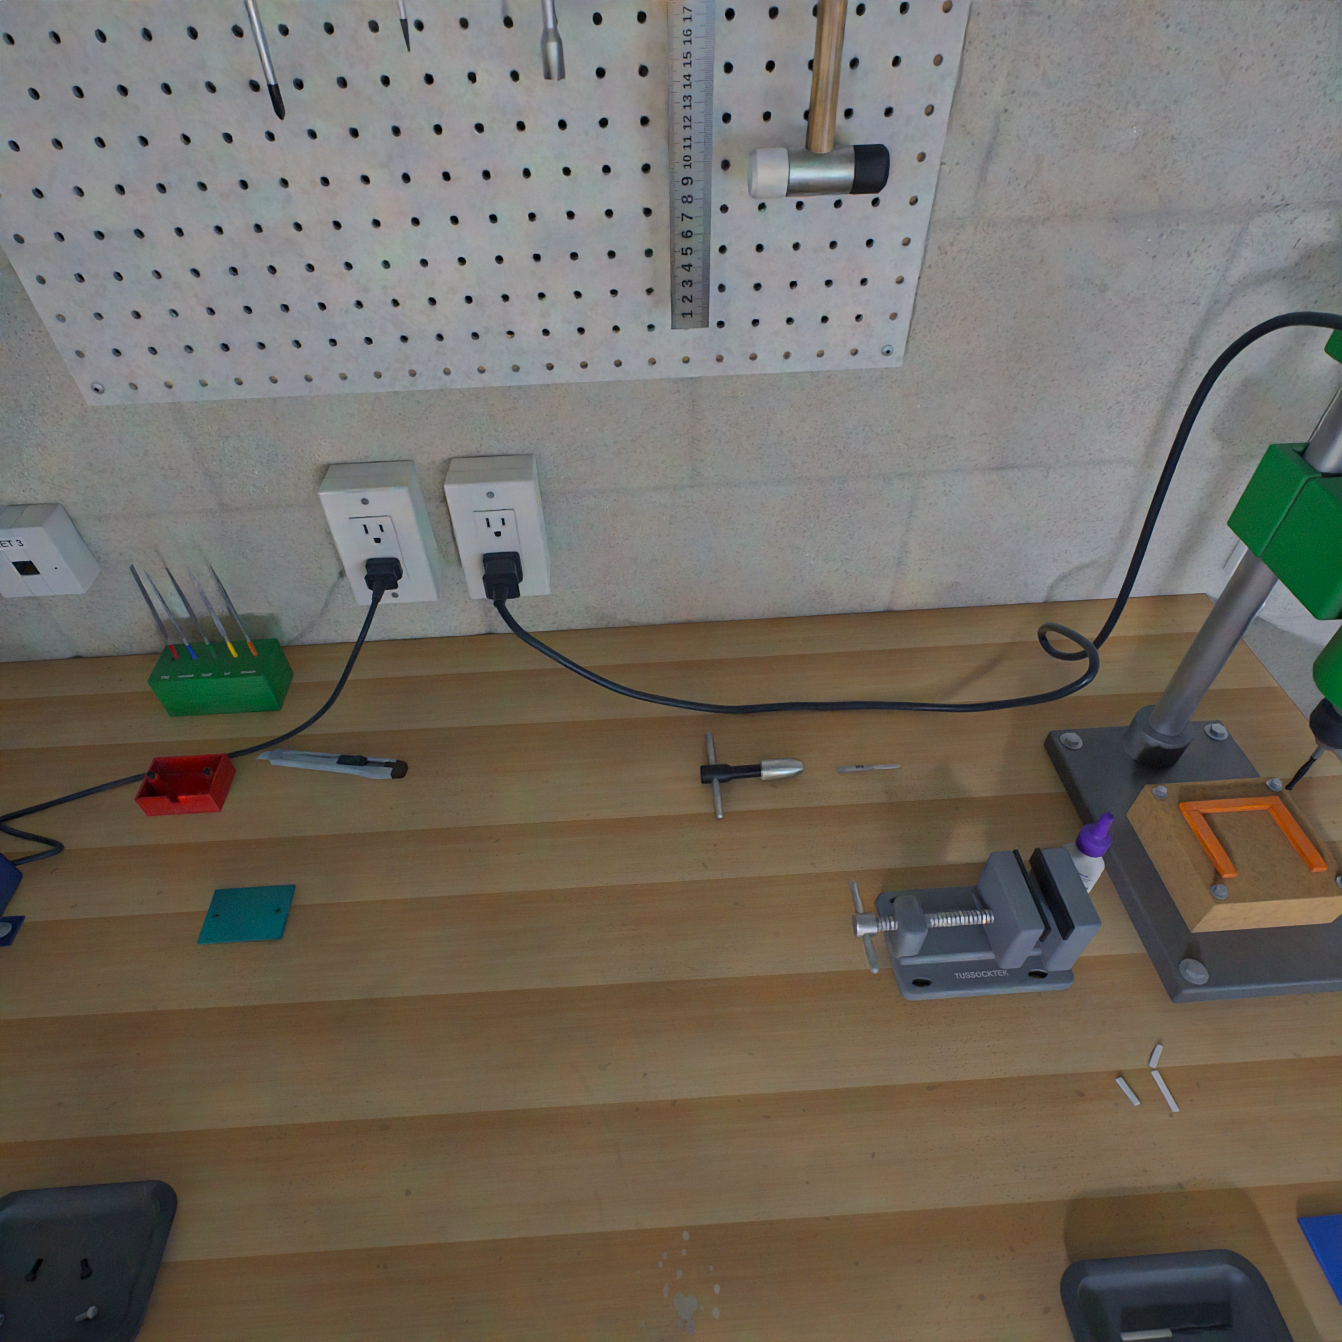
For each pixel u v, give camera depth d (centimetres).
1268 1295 44.3
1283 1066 53.5
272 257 55.8
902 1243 47.3
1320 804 67.6
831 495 74.9
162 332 58.8
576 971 58.9
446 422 67.6
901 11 50.6
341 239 55.3
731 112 51.7
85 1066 55.0
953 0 48.5
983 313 64.1
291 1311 45.6
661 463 71.5
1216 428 72.6
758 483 74.0
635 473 72.0
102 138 50.5
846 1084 53.3
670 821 67.6
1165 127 55.9
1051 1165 49.9
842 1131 51.4
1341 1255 46.1
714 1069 54.1
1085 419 71.1
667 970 58.8
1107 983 57.6
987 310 63.9
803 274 58.8
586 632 83.8
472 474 67.9
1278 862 57.3
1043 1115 51.8
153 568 75.8
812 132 48.7
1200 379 69.2
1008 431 71.4
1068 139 56.1
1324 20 52.3
